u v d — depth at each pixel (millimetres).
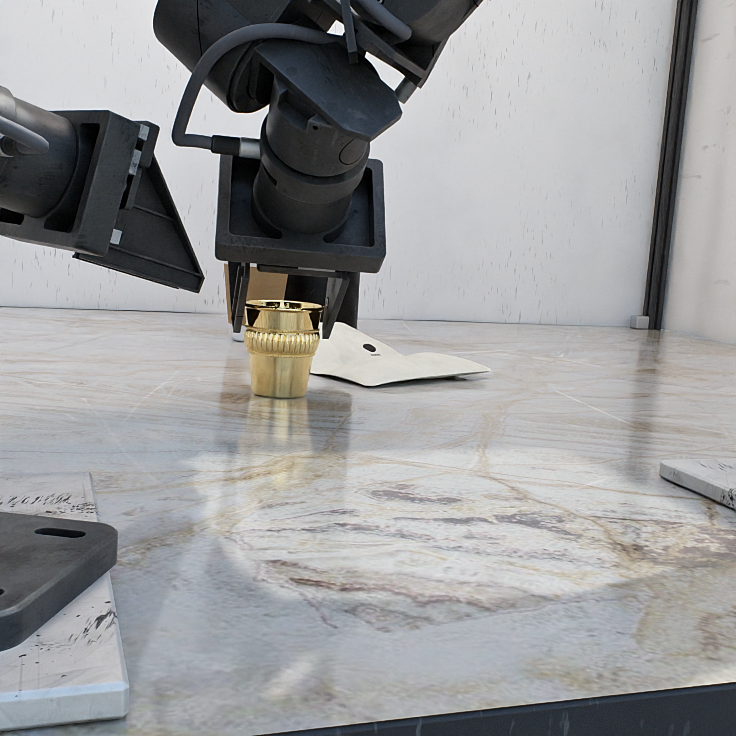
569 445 554
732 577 350
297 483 436
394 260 1230
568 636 288
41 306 1103
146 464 451
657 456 541
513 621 297
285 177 515
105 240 491
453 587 321
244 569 325
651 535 394
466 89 1234
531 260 1294
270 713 232
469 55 1228
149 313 1117
